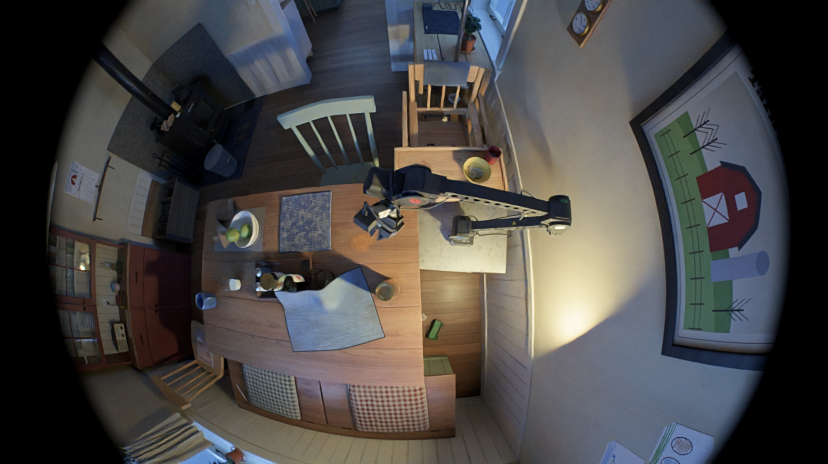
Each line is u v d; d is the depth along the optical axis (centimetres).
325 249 83.8
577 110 46.5
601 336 40.7
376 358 76.7
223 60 118.1
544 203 49.8
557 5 35.5
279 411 89.7
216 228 84.9
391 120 180.3
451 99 127.1
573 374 48.6
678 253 20.6
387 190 48.0
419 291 81.9
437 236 98.9
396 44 158.5
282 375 95.4
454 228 82.1
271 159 173.3
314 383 98.8
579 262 53.2
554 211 48.8
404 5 117.5
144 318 77.9
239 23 89.8
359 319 79.3
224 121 164.7
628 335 31.6
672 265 21.6
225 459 44.0
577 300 53.0
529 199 49.3
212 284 79.7
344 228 85.9
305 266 82.2
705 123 10.5
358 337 78.0
